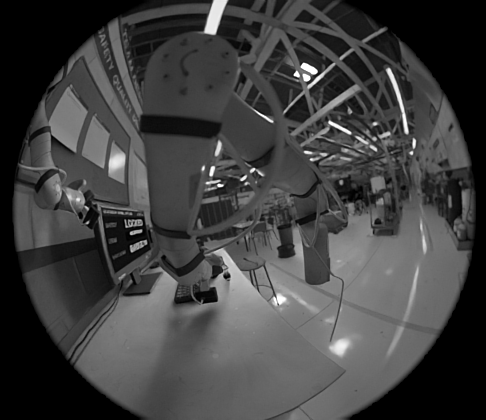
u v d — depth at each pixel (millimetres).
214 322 279
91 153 309
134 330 189
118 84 338
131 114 702
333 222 3296
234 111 151
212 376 105
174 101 67
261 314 293
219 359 152
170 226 147
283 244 3053
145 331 201
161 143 85
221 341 207
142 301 356
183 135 88
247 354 164
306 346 150
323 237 346
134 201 888
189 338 212
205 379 95
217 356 160
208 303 376
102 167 424
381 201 2166
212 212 6051
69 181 184
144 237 676
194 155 108
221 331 243
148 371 73
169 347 168
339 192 6237
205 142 107
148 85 50
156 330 219
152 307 329
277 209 6141
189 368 117
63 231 151
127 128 693
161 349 154
